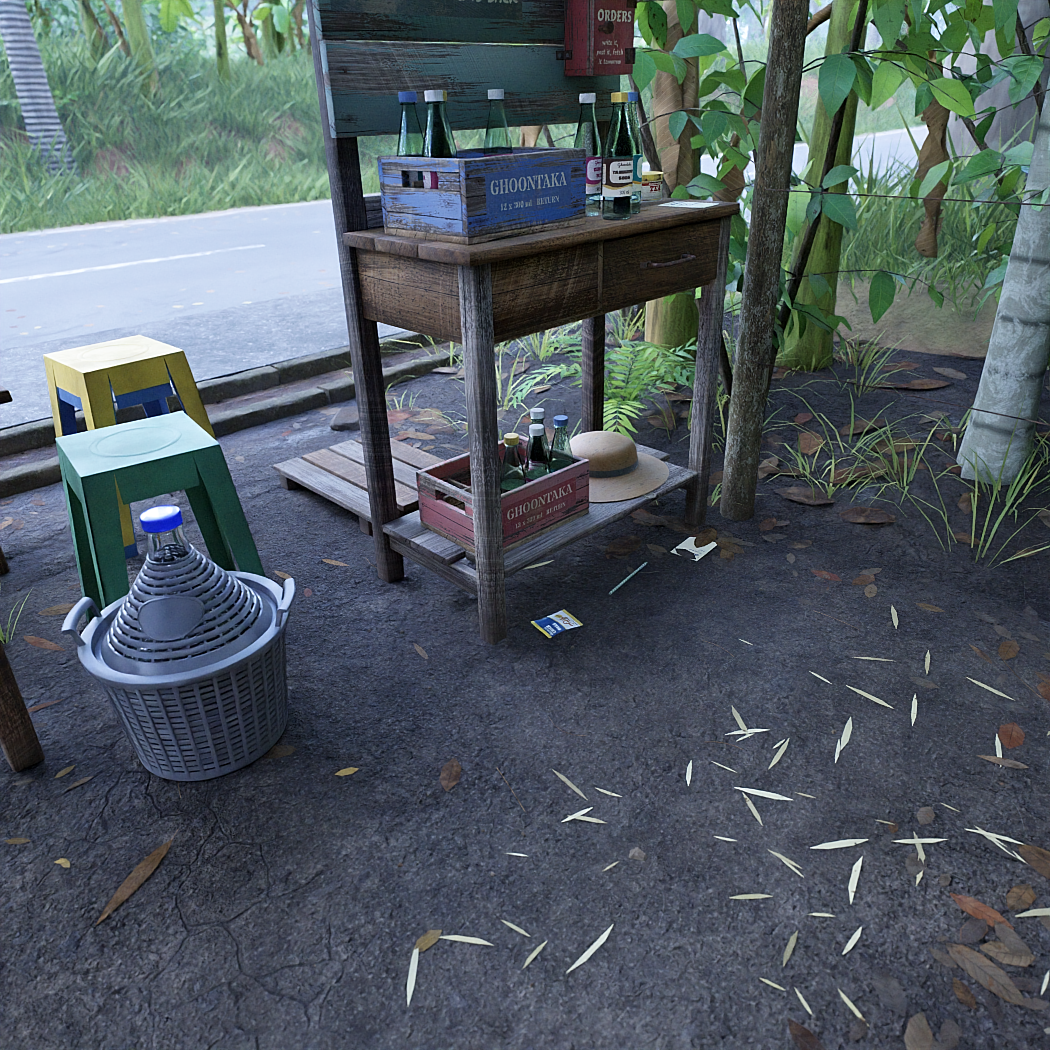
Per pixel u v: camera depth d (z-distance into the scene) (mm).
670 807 1332
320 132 11022
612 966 1094
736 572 1975
